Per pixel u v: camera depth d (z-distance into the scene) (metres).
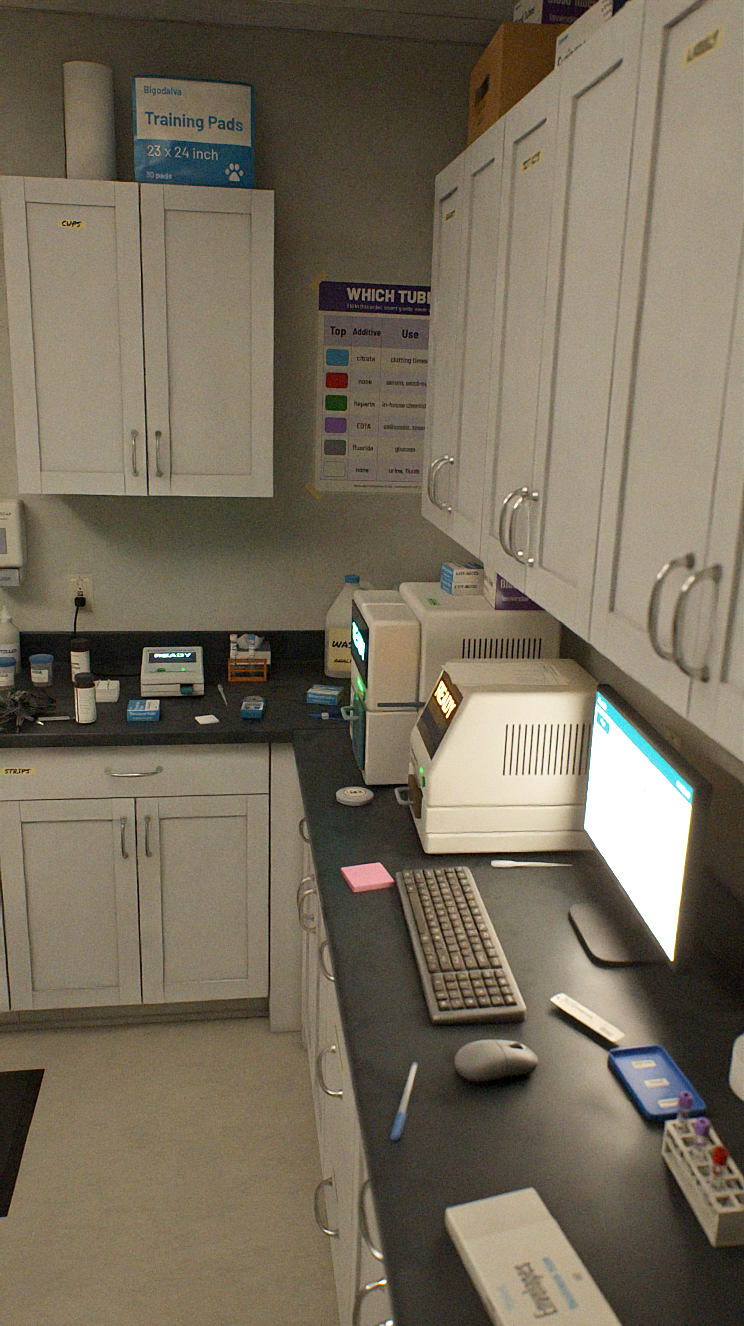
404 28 2.712
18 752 2.577
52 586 3.071
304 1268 2.143
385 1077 1.343
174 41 2.731
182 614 3.149
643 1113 1.292
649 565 1.176
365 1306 1.589
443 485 2.253
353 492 3.119
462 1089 1.325
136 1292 2.076
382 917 1.735
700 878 1.418
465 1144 1.231
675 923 1.451
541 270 1.542
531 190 1.616
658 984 1.569
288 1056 2.801
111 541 3.060
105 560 3.072
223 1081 2.695
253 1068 2.749
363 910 1.756
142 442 2.682
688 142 1.068
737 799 1.633
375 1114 1.275
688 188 1.069
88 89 2.539
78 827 2.661
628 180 1.209
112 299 2.586
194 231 2.570
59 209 2.514
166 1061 2.765
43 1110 2.570
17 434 2.633
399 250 2.952
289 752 2.680
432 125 2.874
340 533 3.149
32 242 2.526
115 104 2.752
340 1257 1.876
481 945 1.614
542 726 1.893
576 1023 1.468
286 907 2.800
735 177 0.954
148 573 3.101
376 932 1.688
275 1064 2.767
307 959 2.683
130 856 2.695
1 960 2.723
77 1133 2.497
